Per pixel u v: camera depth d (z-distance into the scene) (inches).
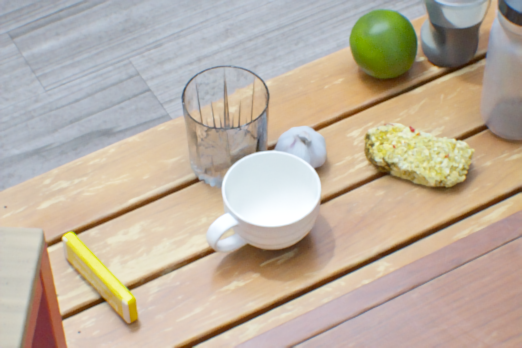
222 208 57.86
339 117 61.08
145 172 59.11
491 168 58.97
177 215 57.66
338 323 39.10
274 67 89.08
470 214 57.91
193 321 54.41
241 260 56.19
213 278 55.67
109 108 87.11
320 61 62.96
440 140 58.37
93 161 59.52
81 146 85.22
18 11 92.57
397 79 62.22
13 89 88.22
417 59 62.96
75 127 86.17
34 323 45.25
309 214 54.49
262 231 54.32
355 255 56.27
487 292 39.64
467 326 38.94
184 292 55.27
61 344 49.58
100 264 54.48
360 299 39.55
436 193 58.18
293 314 54.55
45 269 46.32
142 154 59.72
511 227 41.05
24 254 45.12
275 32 91.02
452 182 57.72
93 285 55.23
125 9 92.53
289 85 62.08
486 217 57.36
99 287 54.75
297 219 54.21
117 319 54.51
